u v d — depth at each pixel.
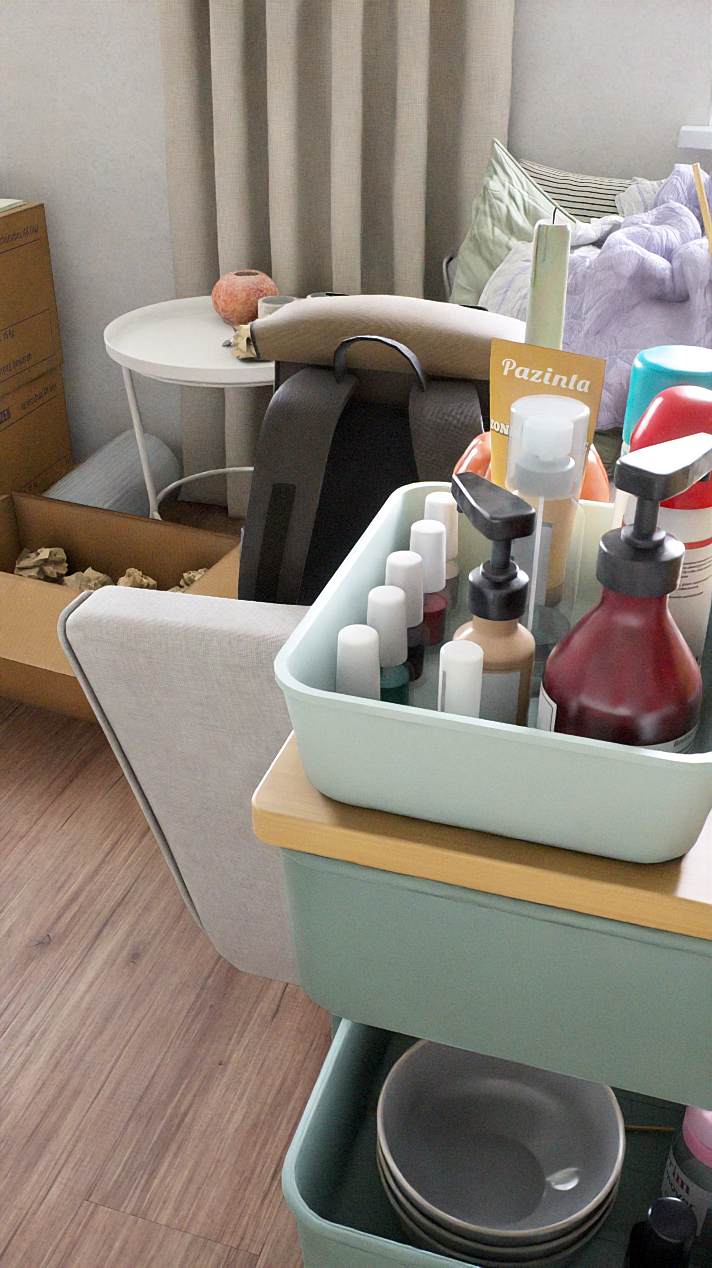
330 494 1.050
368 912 0.494
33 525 2.089
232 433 2.370
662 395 0.458
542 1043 0.506
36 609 1.750
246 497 2.436
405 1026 0.528
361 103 1.968
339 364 0.972
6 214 2.173
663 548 0.416
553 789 0.435
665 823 0.429
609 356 1.632
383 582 0.582
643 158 2.003
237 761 0.977
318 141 2.101
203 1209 1.150
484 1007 0.504
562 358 0.517
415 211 2.041
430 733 0.437
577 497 0.542
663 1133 0.788
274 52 1.962
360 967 0.515
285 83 1.979
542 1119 0.746
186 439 2.474
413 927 0.490
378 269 2.202
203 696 0.950
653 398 0.500
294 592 1.003
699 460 0.409
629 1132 0.789
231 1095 1.266
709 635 0.585
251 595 1.016
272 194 2.090
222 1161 1.196
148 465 2.056
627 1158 0.771
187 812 1.035
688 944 0.442
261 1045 1.325
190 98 2.096
